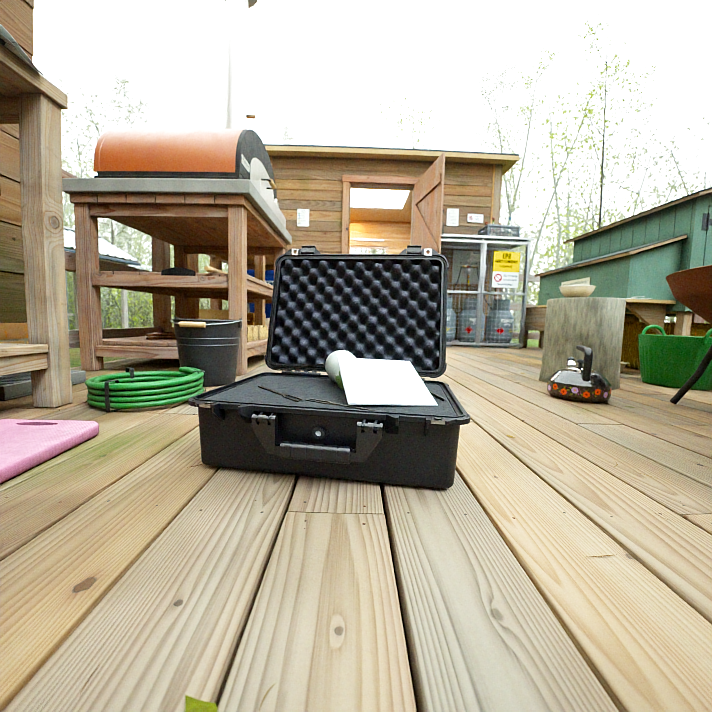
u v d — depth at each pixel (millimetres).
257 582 340
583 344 1439
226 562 357
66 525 404
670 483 564
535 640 272
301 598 313
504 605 309
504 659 256
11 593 297
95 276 1487
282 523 432
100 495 478
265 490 514
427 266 875
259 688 230
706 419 983
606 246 2353
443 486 517
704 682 234
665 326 1979
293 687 232
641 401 1219
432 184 3528
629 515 464
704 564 362
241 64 1770
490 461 649
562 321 1500
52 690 219
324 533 413
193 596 309
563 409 1070
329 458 502
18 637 255
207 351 1234
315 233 4214
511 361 2489
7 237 1241
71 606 289
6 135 1210
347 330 872
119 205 1454
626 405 1148
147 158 1491
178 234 1990
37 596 296
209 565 351
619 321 1415
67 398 947
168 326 2423
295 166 4122
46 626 267
